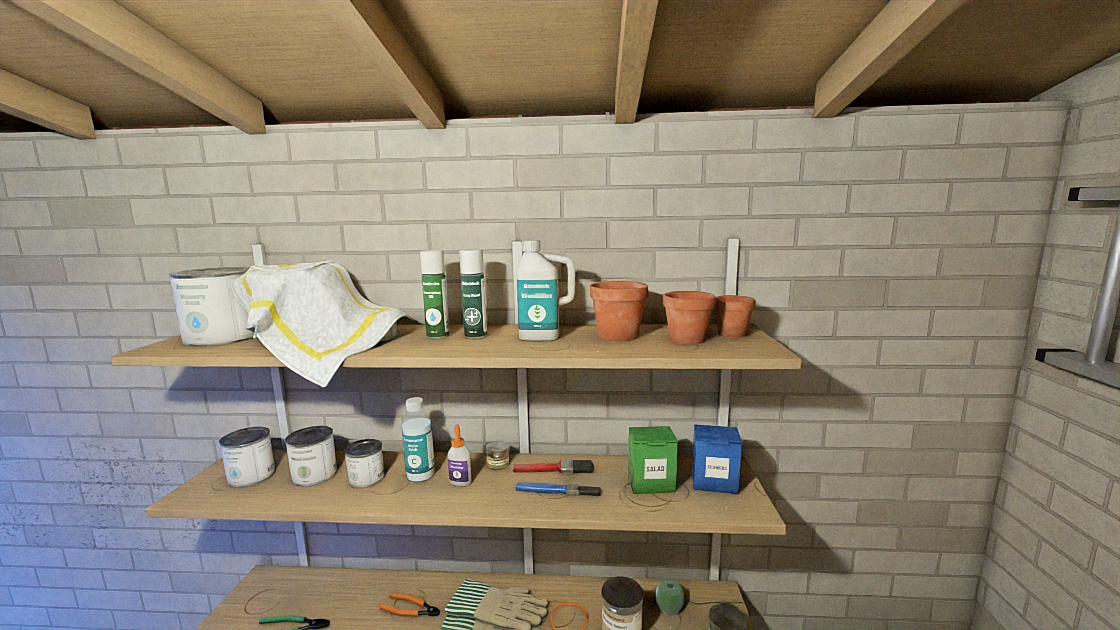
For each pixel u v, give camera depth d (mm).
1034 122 1076
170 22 875
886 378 1220
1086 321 1034
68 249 1291
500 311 1249
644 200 1167
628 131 1136
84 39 802
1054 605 1108
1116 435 975
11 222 1286
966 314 1174
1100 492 1006
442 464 1262
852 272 1171
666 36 918
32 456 1438
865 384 1227
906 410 1234
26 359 1370
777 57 989
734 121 1116
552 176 1169
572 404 1291
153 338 1330
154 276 1291
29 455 1438
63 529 1488
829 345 1212
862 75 917
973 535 1295
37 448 1431
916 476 1270
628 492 1124
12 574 1538
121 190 1247
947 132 1092
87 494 1454
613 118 1132
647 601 1289
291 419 1355
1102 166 1000
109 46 822
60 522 1483
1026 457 1178
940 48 957
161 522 1458
